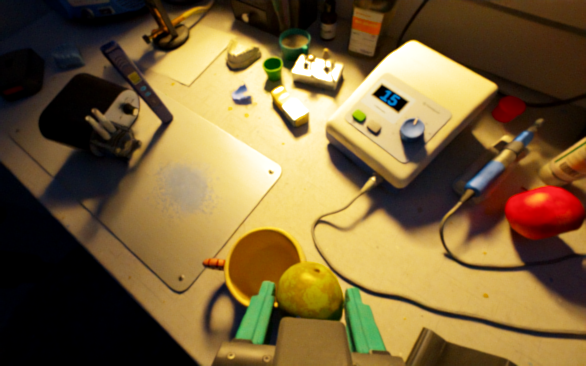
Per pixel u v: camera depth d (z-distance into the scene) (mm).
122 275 347
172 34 529
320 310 185
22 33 600
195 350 305
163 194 393
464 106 324
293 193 386
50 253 1235
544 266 323
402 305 313
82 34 585
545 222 288
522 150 349
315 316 184
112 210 387
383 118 351
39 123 365
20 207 1352
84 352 565
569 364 280
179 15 596
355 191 381
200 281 338
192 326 316
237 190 390
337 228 359
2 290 1172
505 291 314
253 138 433
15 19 613
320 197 380
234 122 451
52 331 587
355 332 154
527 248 334
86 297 614
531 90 445
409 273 328
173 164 416
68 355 564
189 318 320
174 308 326
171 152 427
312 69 465
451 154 399
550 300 307
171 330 315
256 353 122
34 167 433
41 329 590
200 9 569
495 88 338
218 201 383
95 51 557
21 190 810
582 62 374
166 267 346
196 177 403
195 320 319
